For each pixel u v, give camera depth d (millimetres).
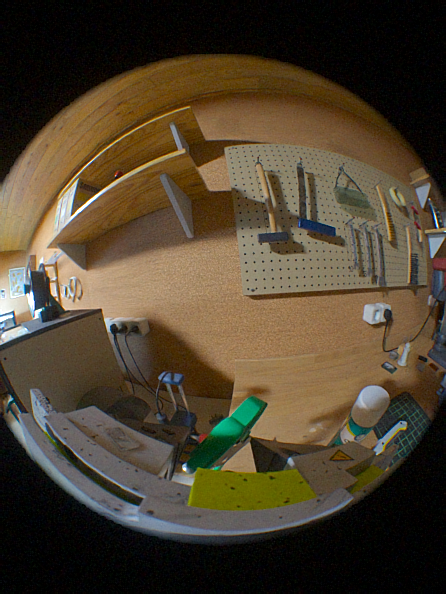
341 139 243
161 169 247
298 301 446
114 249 542
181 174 286
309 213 364
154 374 620
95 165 311
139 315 570
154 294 537
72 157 370
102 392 332
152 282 530
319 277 396
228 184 415
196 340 538
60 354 224
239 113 314
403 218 236
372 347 385
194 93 250
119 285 566
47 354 183
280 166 345
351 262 361
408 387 138
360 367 363
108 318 593
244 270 437
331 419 227
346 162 268
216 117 338
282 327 471
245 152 353
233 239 451
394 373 234
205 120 351
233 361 527
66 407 182
